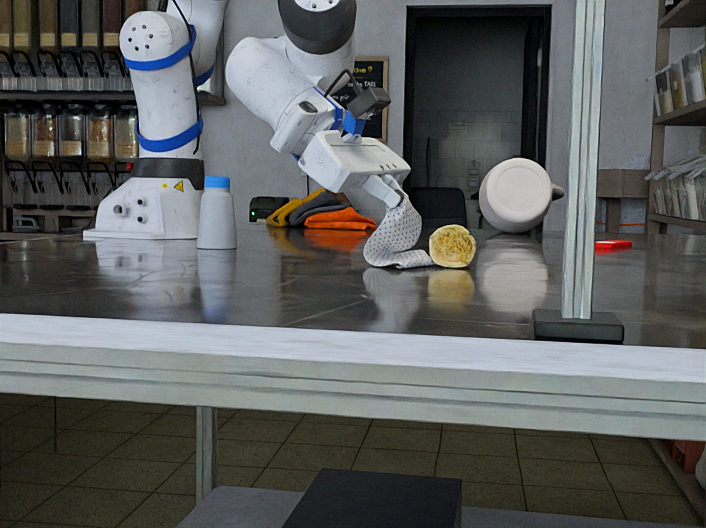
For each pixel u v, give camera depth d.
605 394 0.585
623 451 3.309
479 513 2.048
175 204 1.493
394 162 1.179
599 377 0.576
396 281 0.914
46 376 0.662
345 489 1.405
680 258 1.285
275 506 2.068
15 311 0.663
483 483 2.924
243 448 3.256
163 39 1.406
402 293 0.815
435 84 7.127
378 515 1.298
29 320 0.648
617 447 3.358
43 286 0.816
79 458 3.104
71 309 0.678
